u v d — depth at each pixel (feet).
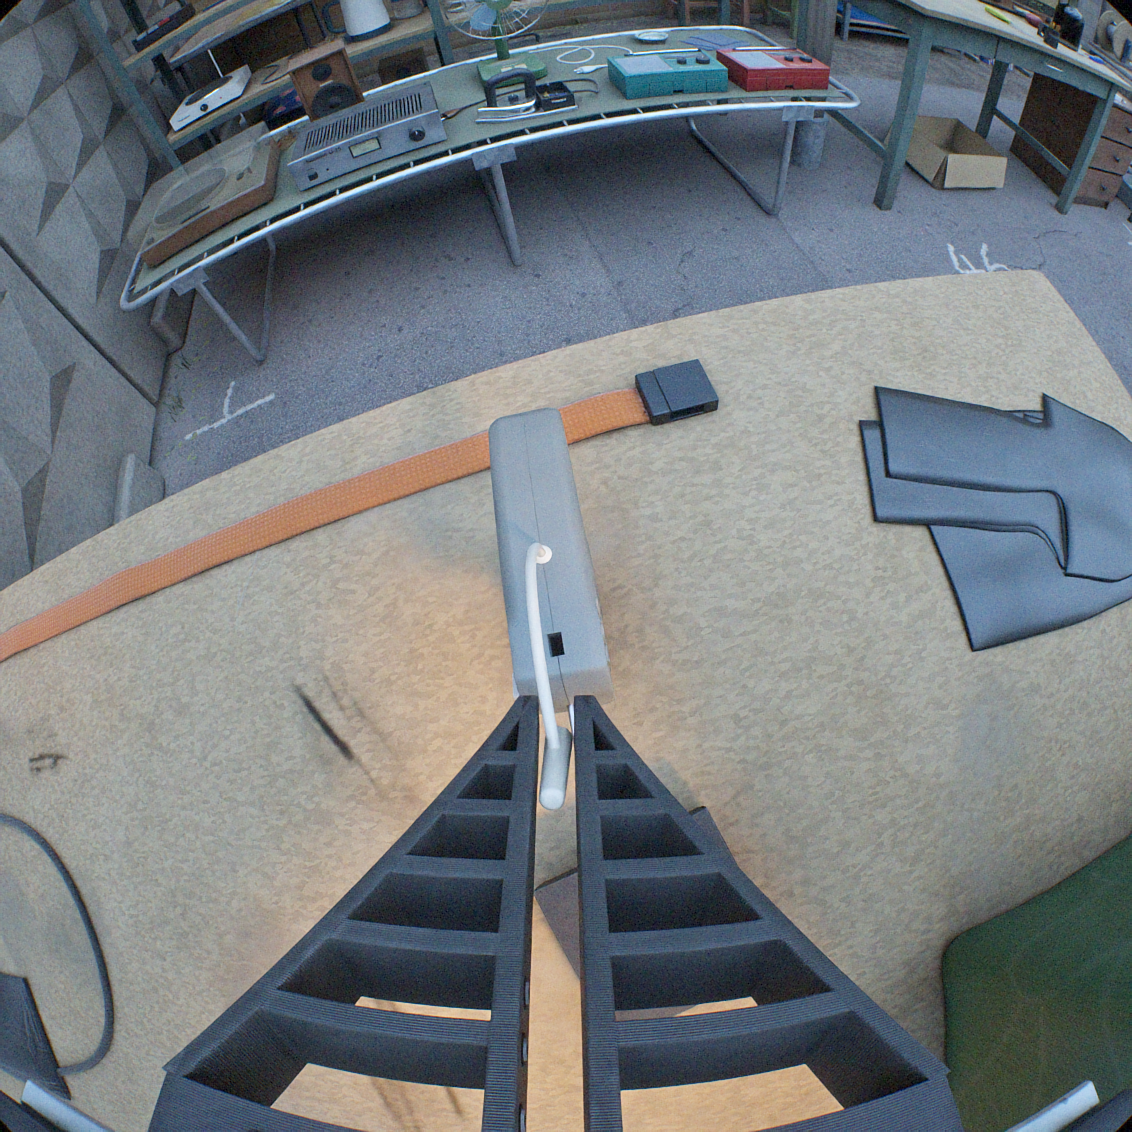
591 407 1.111
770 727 0.893
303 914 0.861
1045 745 0.796
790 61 3.264
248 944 0.844
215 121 3.928
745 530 1.012
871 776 0.840
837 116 4.480
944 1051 0.625
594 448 1.102
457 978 0.214
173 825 0.937
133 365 4.263
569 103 3.402
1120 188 4.645
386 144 3.347
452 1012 0.781
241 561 1.118
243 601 1.085
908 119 3.544
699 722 0.911
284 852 0.904
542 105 3.392
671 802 0.295
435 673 0.990
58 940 0.846
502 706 0.958
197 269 3.419
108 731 1.023
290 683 1.013
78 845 0.934
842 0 6.676
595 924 0.220
